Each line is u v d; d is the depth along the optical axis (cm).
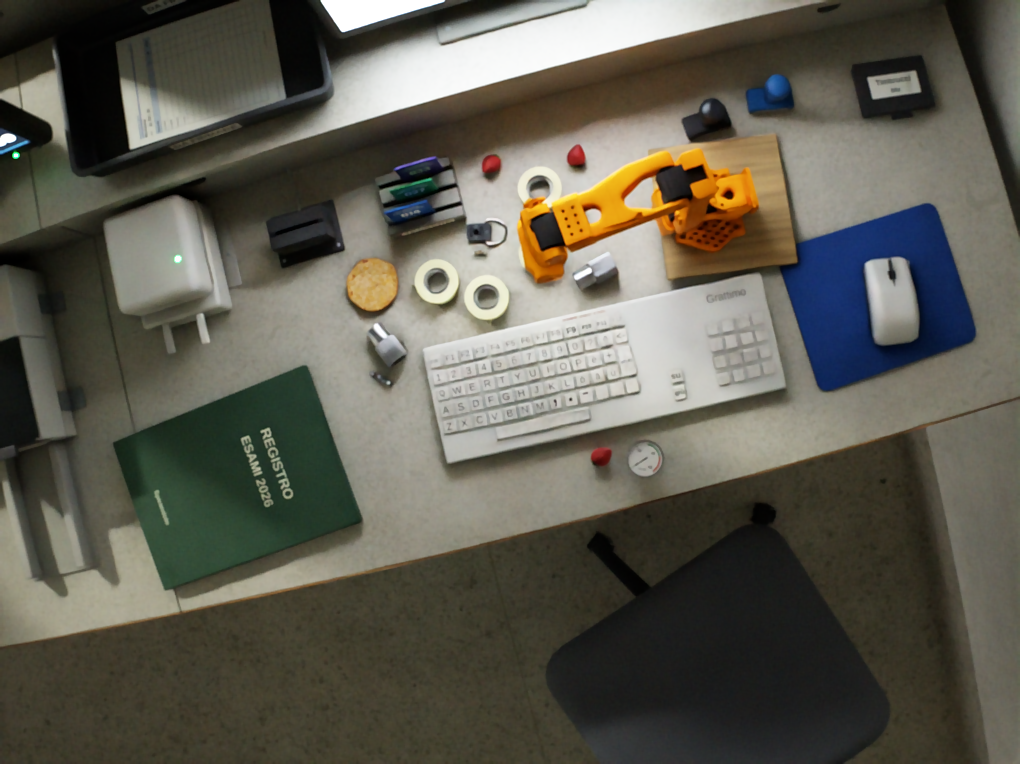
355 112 103.4
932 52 111.4
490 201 116.0
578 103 115.3
